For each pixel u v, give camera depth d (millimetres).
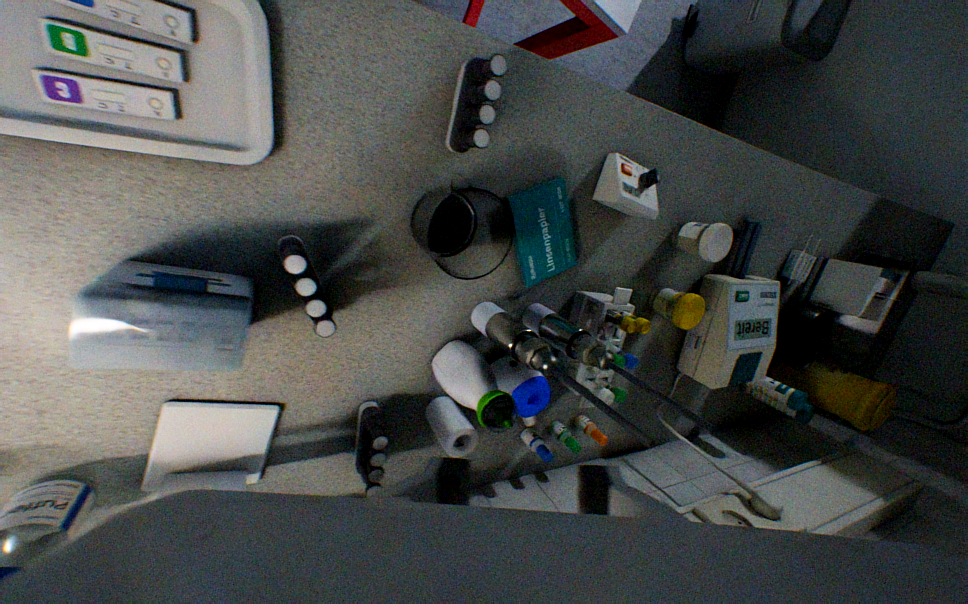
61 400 350
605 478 133
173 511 98
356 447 488
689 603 71
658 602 71
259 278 388
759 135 1687
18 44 278
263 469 453
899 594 76
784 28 1332
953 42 1253
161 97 310
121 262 329
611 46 1498
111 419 370
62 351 339
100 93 296
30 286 318
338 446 489
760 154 692
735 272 733
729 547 86
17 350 327
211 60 321
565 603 70
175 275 301
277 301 403
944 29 1270
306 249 400
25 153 295
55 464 363
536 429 650
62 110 295
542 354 407
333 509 98
